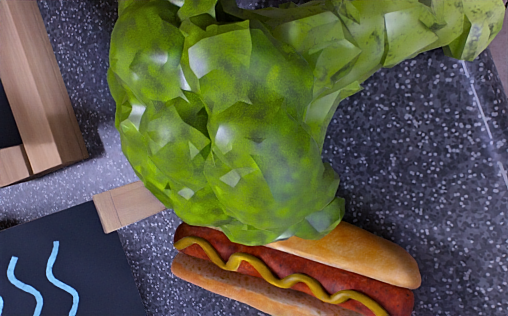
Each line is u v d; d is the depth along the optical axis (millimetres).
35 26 360
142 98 179
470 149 246
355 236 257
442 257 263
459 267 260
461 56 209
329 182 178
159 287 368
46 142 354
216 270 290
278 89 165
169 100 176
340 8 191
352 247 251
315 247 255
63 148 355
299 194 170
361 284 247
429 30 205
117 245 293
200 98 172
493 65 245
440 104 248
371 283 246
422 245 267
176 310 365
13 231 256
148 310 379
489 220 248
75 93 368
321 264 260
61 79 369
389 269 239
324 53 204
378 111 264
